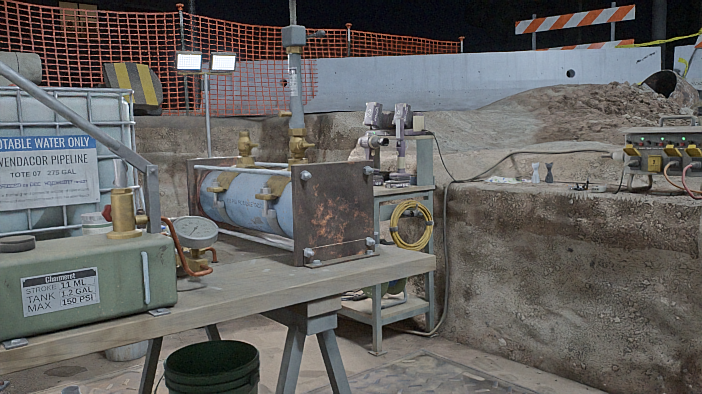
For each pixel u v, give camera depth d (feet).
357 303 10.772
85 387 8.969
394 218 9.769
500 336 9.916
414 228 11.550
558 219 8.849
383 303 10.731
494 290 10.077
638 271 8.107
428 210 10.255
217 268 4.397
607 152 9.898
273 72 26.100
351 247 4.645
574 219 8.641
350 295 11.284
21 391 8.921
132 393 8.718
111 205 3.369
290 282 3.933
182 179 17.076
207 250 4.554
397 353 10.049
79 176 10.083
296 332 4.091
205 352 5.411
